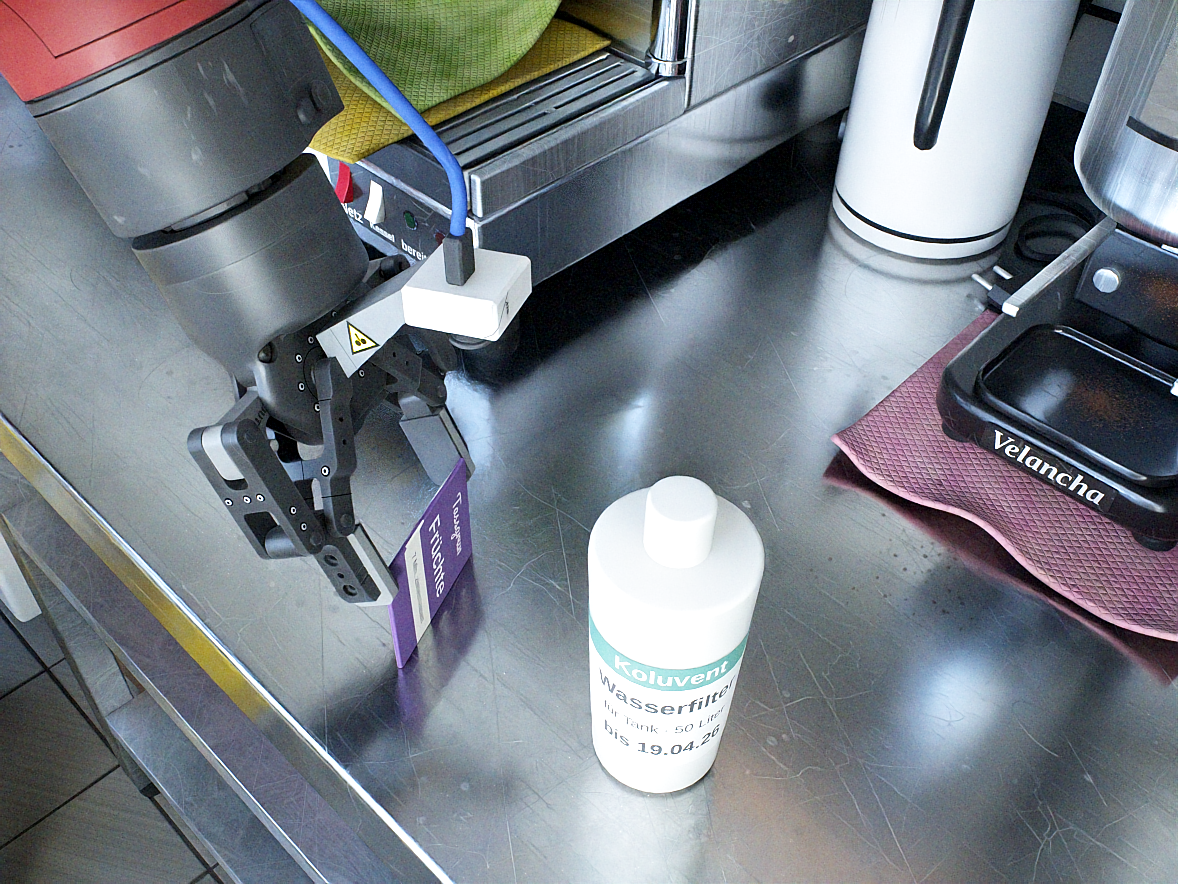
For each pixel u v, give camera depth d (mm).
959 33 603
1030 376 593
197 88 364
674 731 426
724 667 405
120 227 389
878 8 681
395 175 621
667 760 441
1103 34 790
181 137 367
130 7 347
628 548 392
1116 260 581
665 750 436
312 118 413
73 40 347
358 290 462
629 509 406
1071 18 655
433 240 630
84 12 343
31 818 1407
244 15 380
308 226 401
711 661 397
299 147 397
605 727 445
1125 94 458
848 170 749
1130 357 598
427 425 506
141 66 355
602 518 403
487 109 636
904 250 743
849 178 749
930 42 654
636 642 390
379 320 411
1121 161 467
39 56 351
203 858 1376
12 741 1484
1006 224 744
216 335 407
